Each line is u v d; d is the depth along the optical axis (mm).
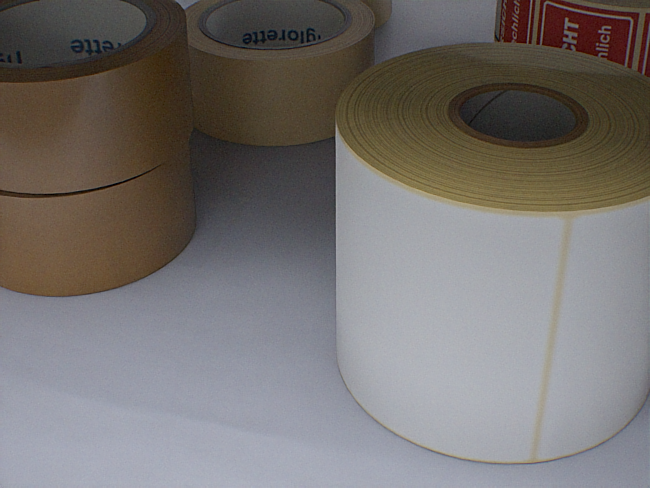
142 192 435
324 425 379
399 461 364
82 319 431
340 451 368
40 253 432
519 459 360
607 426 365
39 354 412
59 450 368
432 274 328
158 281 454
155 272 459
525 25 476
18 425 378
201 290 448
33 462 363
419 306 338
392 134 345
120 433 375
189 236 478
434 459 365
